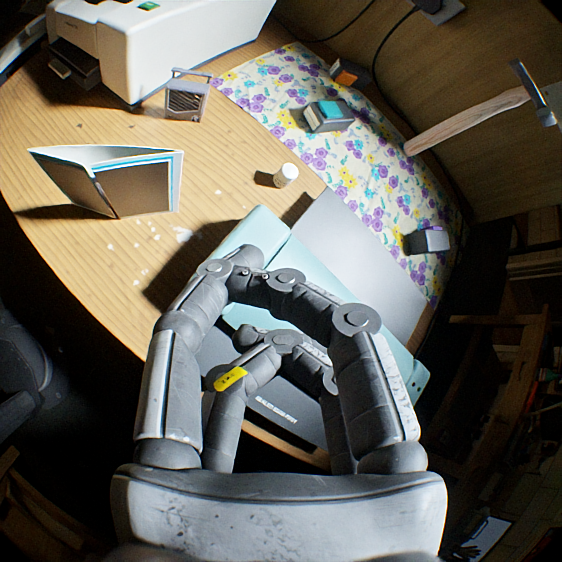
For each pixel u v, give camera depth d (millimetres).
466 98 339
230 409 102
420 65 348
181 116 298
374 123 429
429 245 387
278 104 360
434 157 487
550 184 313
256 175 339
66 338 880
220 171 322
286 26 390
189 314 96
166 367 74
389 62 385
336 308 95
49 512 461
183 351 82
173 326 89
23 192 219
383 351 79
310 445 335
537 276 1833
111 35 150
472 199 518
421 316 426
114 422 916
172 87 237
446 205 483
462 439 1314
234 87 336
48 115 228
